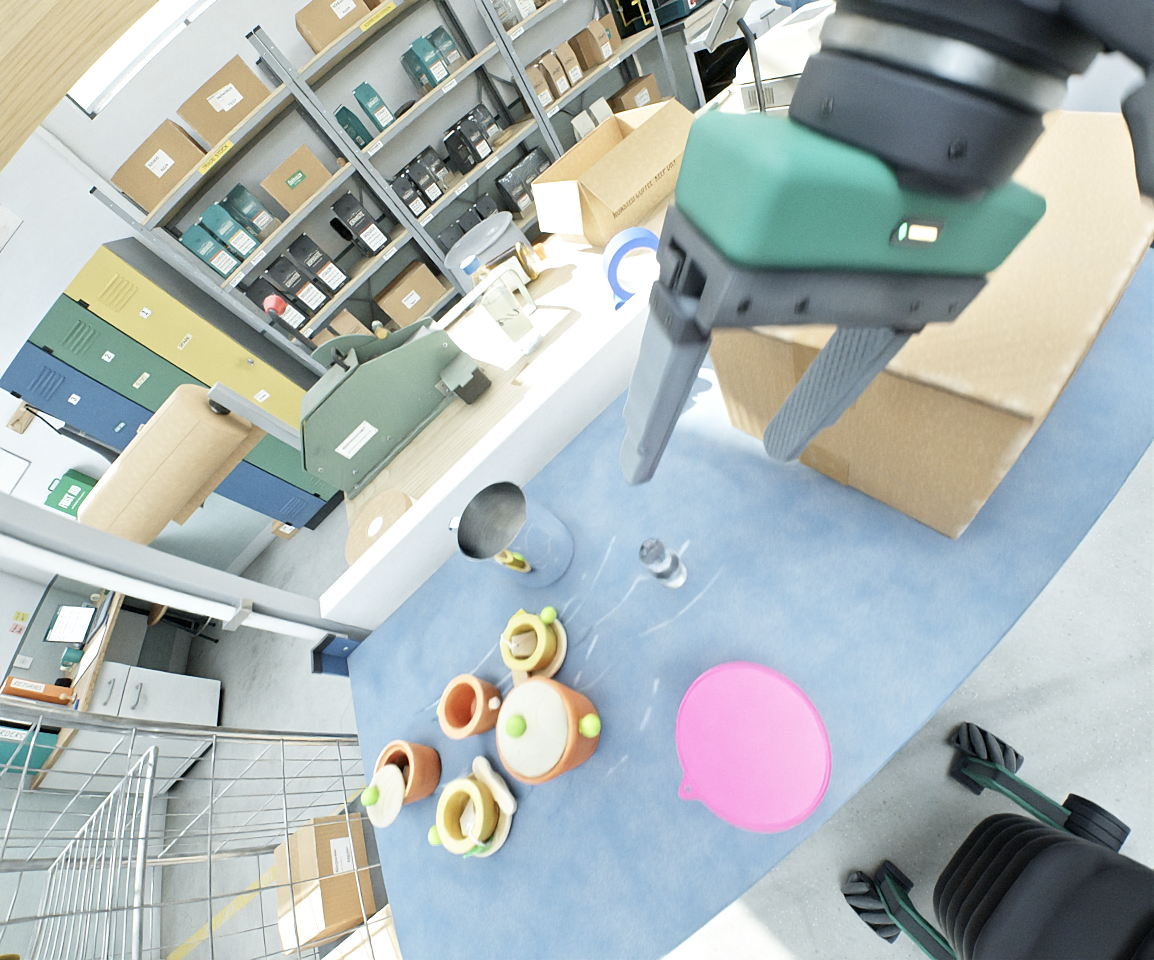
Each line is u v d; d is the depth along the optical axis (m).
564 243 1.024
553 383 0.519
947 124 0.073
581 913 0.263
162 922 1.572
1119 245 0.173
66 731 1.552
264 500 2.429
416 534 0.516
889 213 0.093
